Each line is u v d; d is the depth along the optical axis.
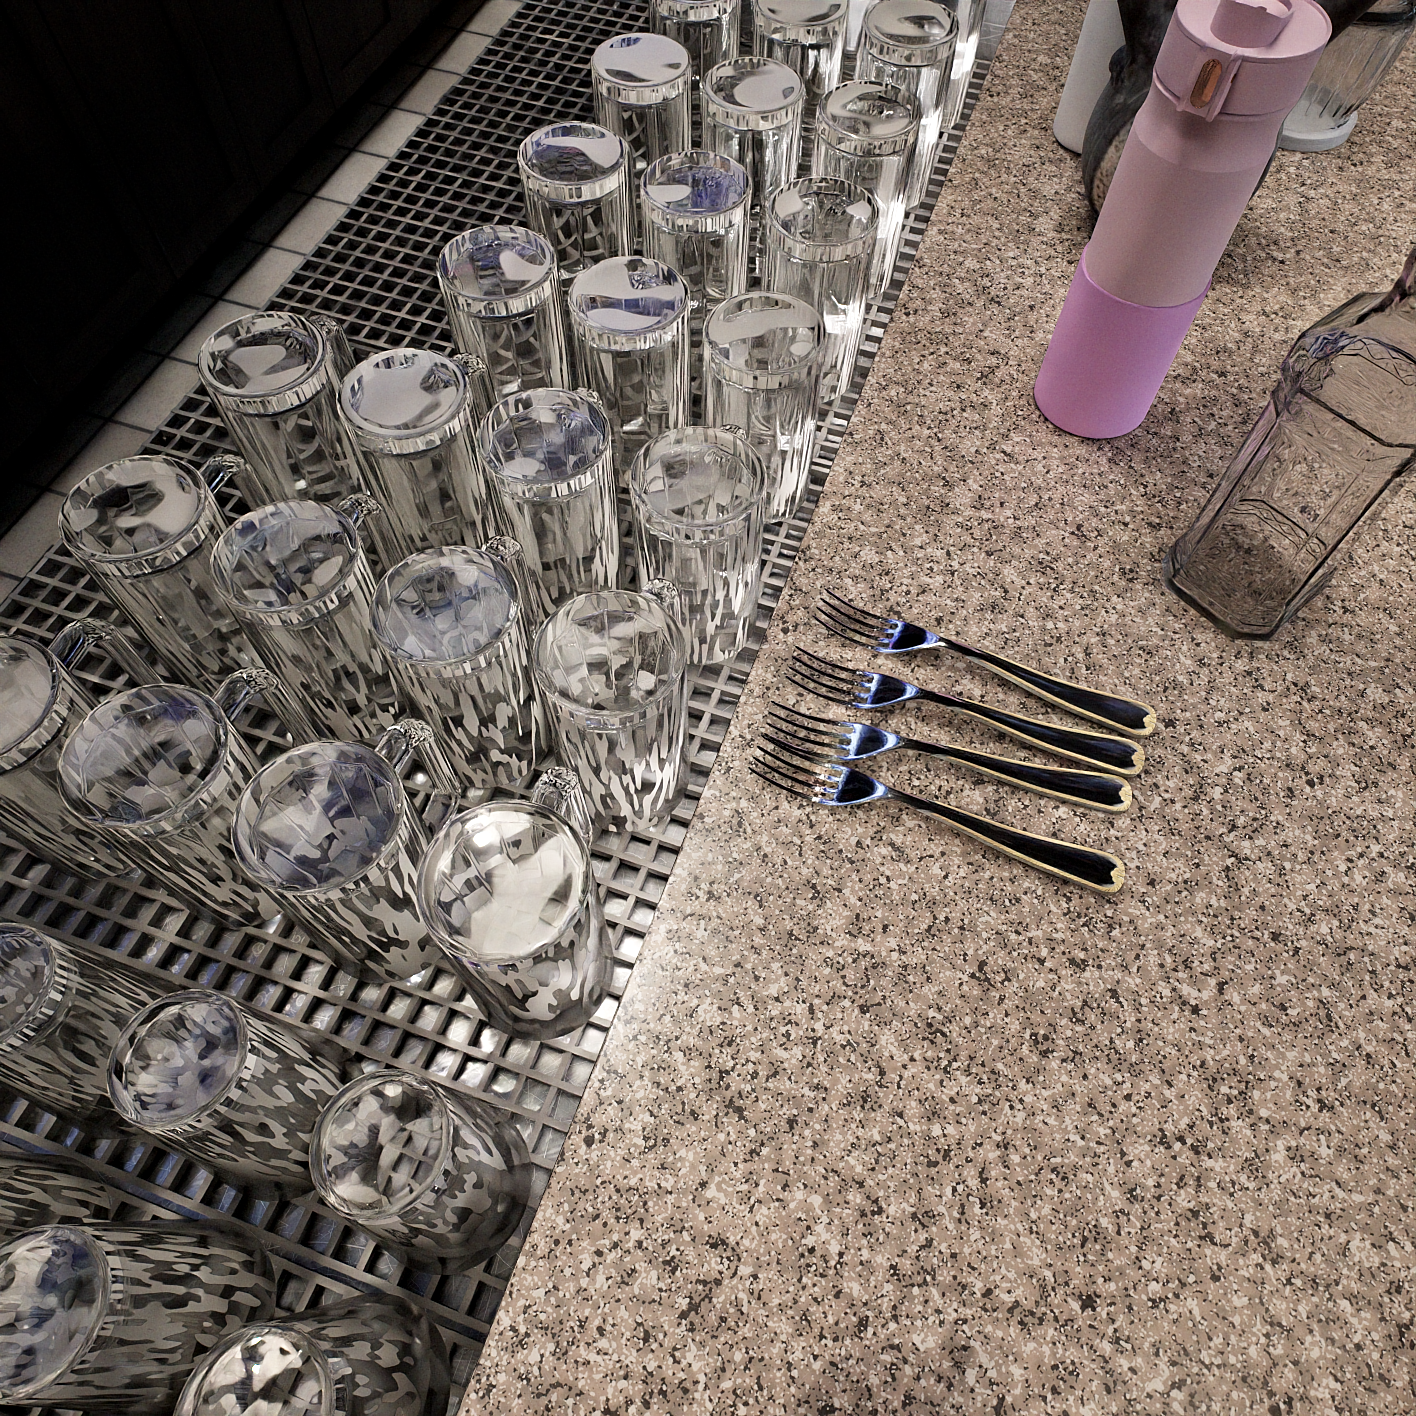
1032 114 0.897
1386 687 0.604
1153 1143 0.477
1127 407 0.678
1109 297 0.618
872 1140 0.476
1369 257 0.802
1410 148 0.875
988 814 0.560
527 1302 0.442
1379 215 0.829
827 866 0.544
